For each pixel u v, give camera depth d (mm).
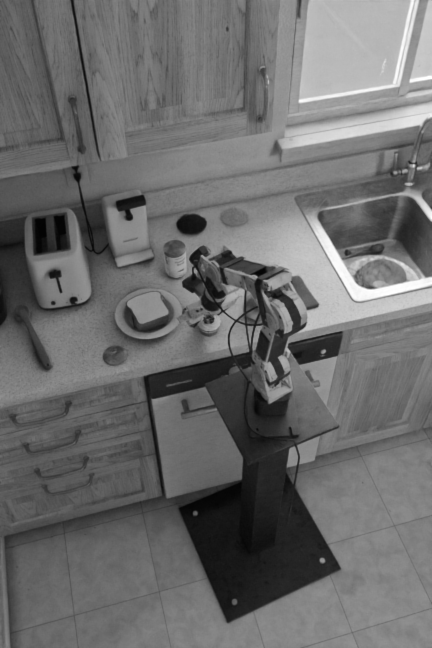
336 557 2303
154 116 1533
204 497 2454
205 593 2231
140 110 1508
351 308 1857
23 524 2252
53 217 1861
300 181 2199
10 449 1901
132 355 1762
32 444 1914
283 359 1554
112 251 1995
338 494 2463
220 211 2161
